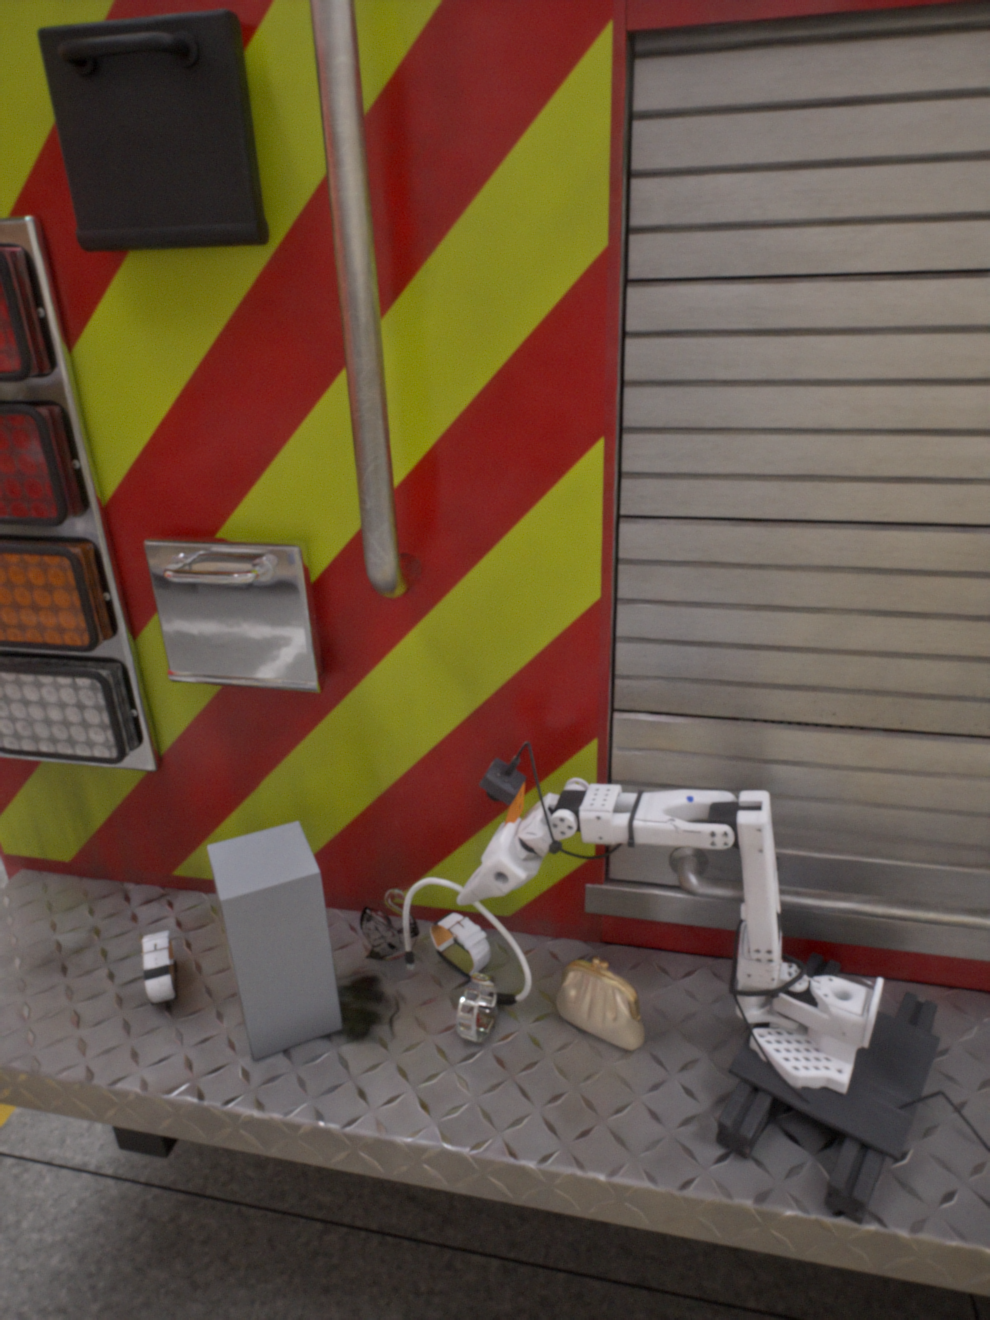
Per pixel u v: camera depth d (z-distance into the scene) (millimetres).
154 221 717
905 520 751
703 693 852
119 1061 846
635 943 969
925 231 667
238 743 970
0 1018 900
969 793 829
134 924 1026
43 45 679
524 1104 789
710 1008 885
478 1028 859
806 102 651
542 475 770
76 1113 849
